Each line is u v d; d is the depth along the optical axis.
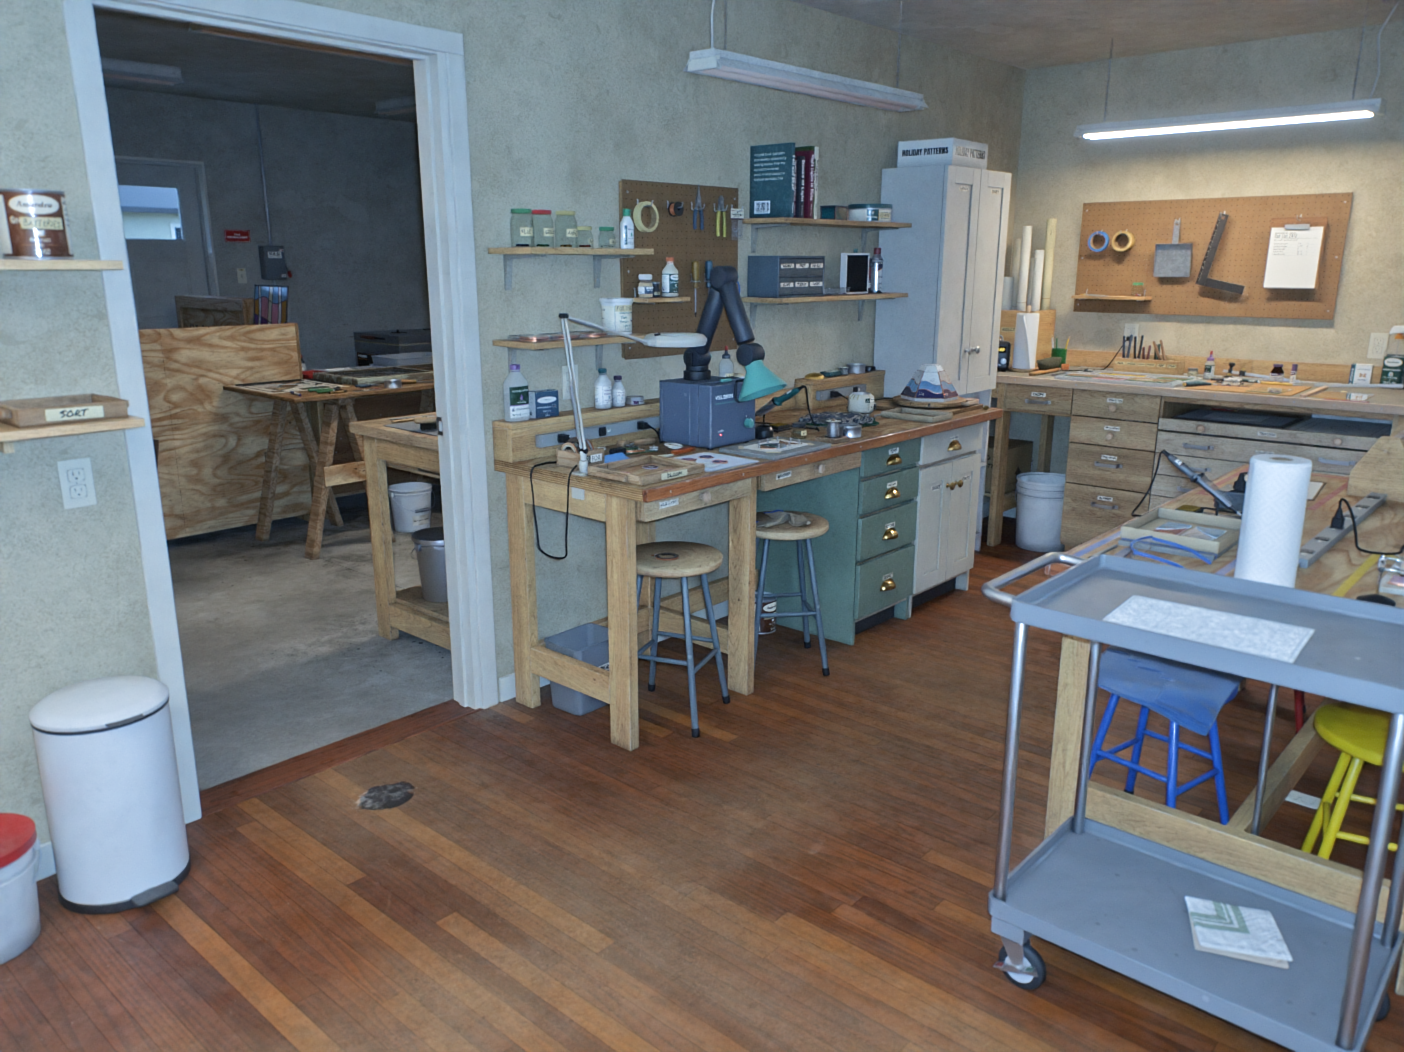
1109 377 5.001
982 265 4.901
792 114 4.209
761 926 2.371
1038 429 5.914
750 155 4.058
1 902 2.226
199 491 5.444
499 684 3.548
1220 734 3.336
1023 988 2.170
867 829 2.773
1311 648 1.830
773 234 4.246
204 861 2.628
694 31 3.727
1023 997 2.150
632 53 3.529
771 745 3.247
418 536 4.039
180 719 2.740
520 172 3.269
